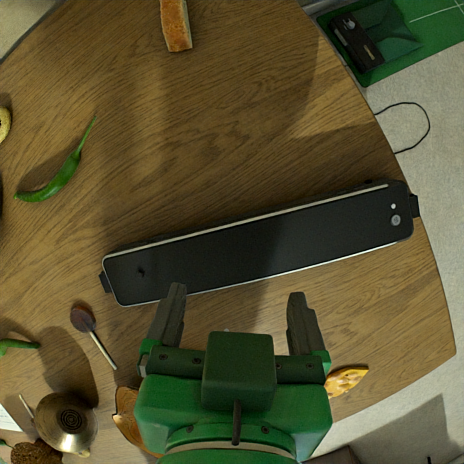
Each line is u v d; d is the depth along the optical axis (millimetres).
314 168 334
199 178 348
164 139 342
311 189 339
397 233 291
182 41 298
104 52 323
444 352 369
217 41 311
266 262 310
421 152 995
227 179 345
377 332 370
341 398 399
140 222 365
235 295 374
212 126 334
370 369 384
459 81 903
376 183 299
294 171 337
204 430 106
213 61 317
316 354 166
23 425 513
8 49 355
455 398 1228
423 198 1032
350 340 375
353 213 291
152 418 115
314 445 119
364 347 376
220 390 113
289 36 302
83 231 376
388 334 369
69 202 369
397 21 876
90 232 375
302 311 207
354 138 321
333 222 295
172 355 152
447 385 1209
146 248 319
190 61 319
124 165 352
